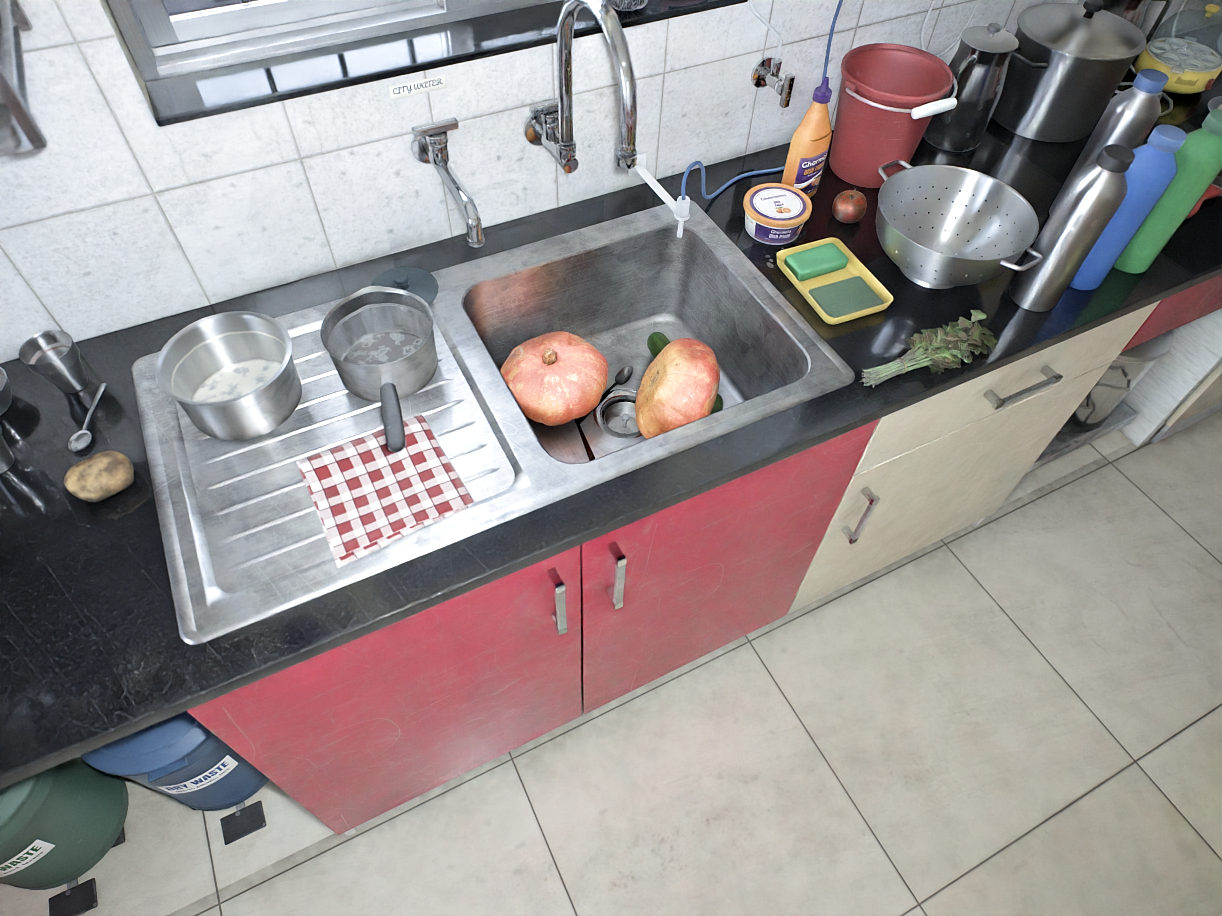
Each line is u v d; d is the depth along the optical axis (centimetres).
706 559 127.6
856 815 158.2
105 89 93.8
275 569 93.8
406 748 128.1
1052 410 153.1
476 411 109.6
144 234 108.6
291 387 105.9
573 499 100.4
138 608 90.0
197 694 84.1
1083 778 163.6
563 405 126.4
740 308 129.6
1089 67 142.0
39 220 101.1
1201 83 163.3
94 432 105.4
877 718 170.3
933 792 161.2
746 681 174.8
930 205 132.4
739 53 131.9
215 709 91.7
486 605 103.9
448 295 123.2
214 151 104.7
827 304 122.3
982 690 174.7
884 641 181.3
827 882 150.7
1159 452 217.4
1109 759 166.1
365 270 126.8
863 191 143.1
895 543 171.1
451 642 107.2
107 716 82.4
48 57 89.0
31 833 127.7
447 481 101.2
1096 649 181.2
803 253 128.3
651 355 144.2
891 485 142.3
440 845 153.2
